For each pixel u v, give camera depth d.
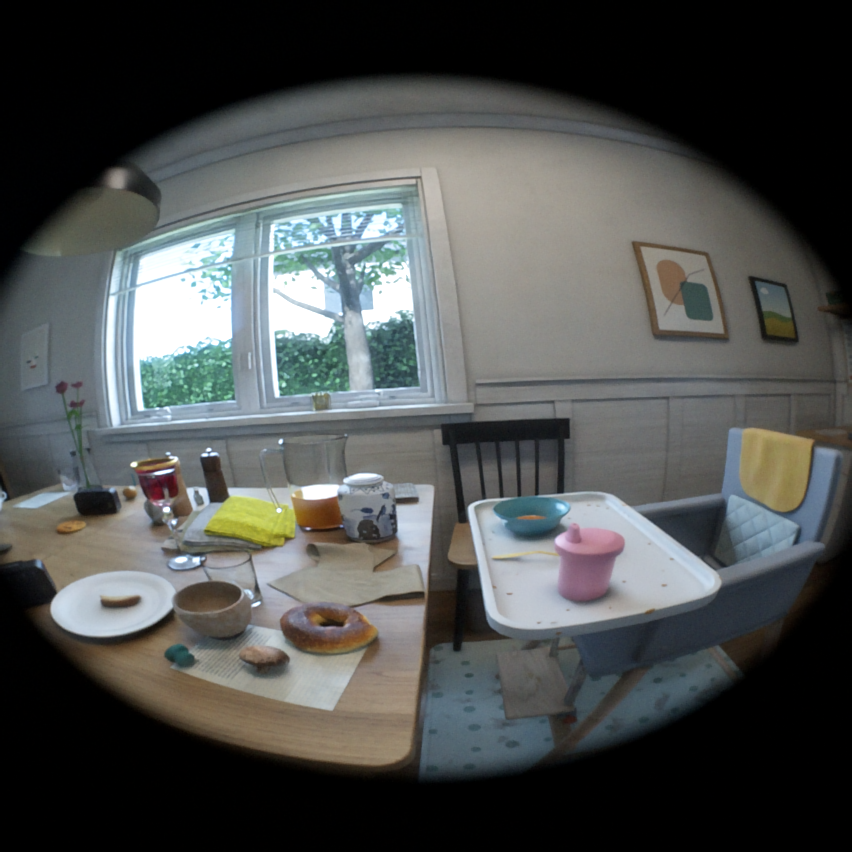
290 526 0.736
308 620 0.366
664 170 1.181
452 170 1.272
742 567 0.384
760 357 1.335
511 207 1.297
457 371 1.414
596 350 1.388
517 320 1.386
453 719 0.732
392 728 0.210
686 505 0.678
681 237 1.262
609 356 1.389
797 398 1.340
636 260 1.306
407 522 0.756
